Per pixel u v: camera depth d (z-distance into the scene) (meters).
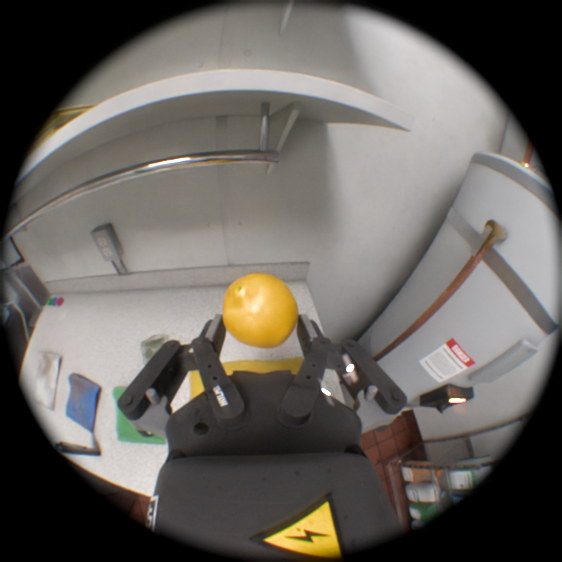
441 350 0.347
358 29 0.109
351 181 0.422
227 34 0.119
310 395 0.063
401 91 0.228
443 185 0.437
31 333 0.394
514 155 0.207
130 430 0.233
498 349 0.201
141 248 0.447
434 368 0.371
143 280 0.515
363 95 0.098
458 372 0.305
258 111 0.219
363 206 0.484
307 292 0.616
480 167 0.201
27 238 0.216
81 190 0.135
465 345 0.281
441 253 0.372
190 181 0.356
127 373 0.339
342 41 0.145
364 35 0.121
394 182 0.430
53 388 0.189
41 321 0.312
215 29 0.102
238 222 0.464
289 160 0.366
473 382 0.284
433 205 0.500
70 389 0.223
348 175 0.409
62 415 0.156
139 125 0.165
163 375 0.074
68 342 0.323
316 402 0.067
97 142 0.153
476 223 0.241
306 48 0.166
